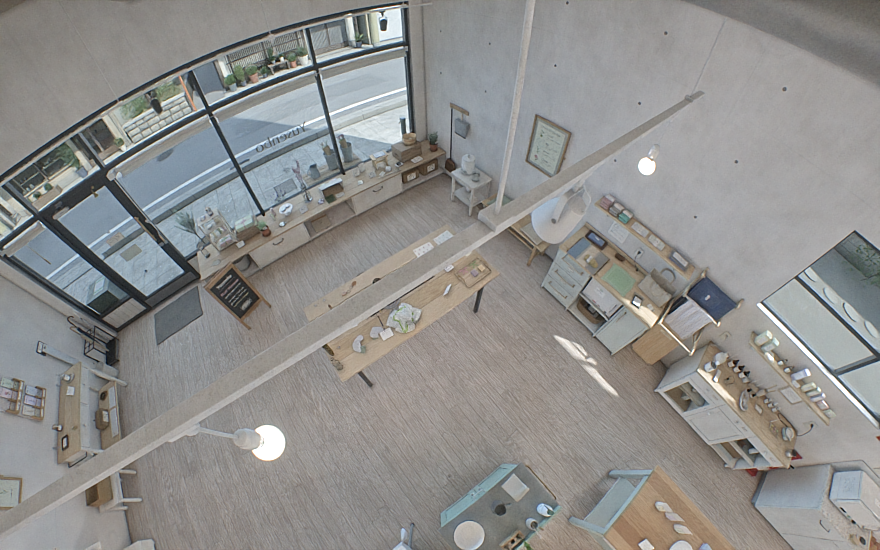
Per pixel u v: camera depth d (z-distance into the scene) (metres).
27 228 1.753
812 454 1.368
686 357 2.504
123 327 3.308
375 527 2.117
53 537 1.060
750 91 1.161
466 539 1.531
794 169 1.119
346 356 2.428
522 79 0.297
